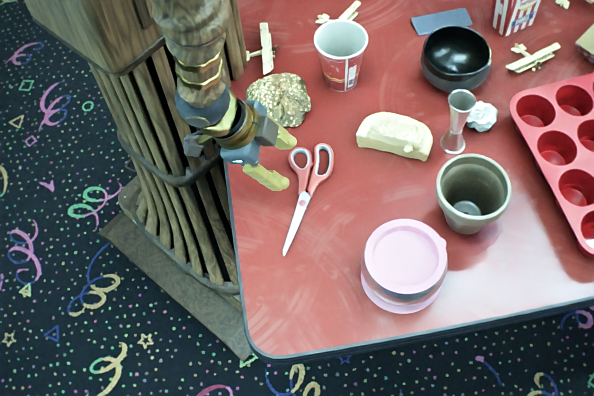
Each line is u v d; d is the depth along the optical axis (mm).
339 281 1048
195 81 775
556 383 1663
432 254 996
